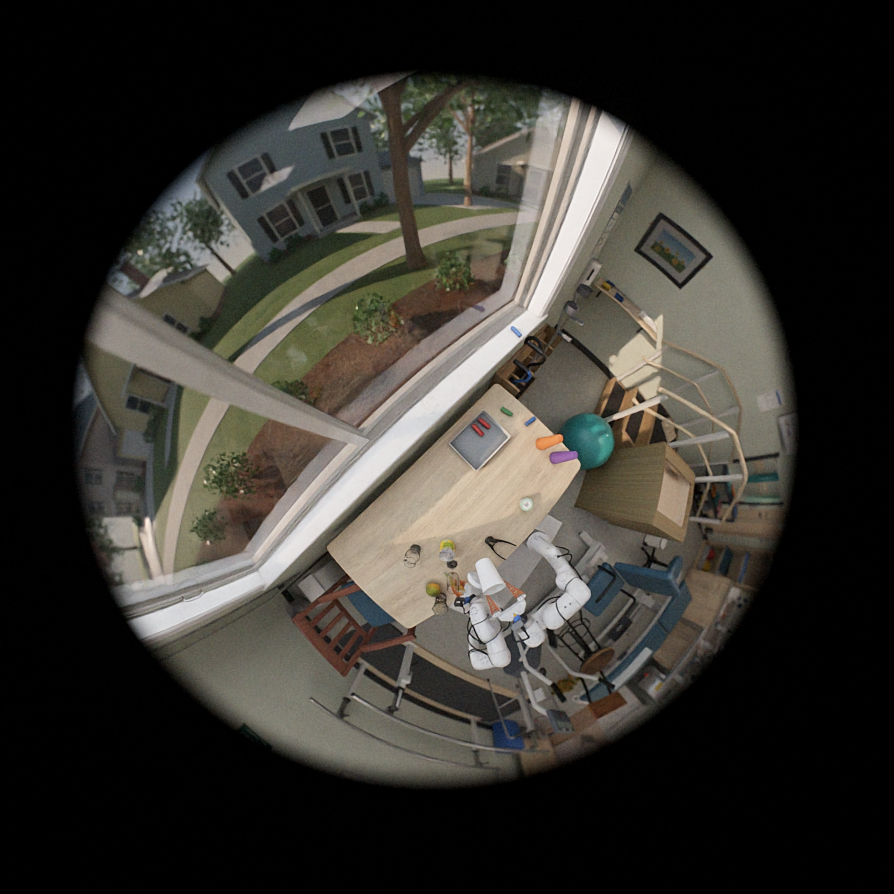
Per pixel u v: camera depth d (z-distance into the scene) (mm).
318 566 1393
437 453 886
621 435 1247
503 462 849
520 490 806
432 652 1051
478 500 813
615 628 751
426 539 783
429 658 999
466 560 740
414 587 715
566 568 531
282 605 1070
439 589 671
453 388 711
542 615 336
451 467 864
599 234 383
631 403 1272
